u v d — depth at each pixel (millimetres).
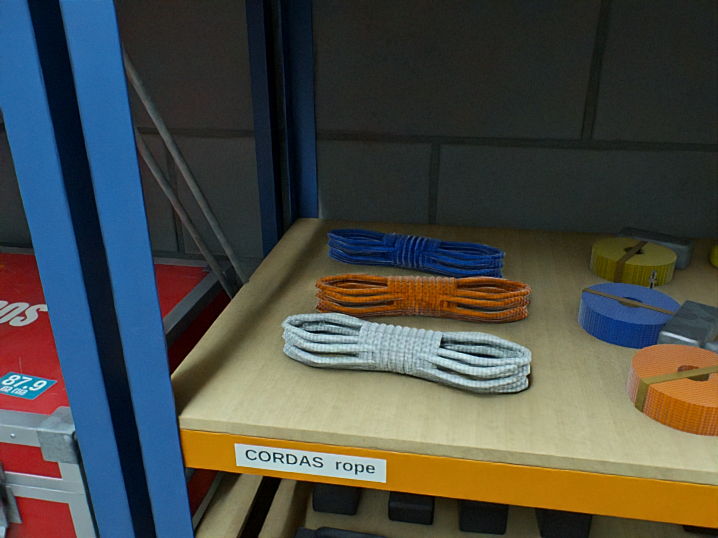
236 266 684
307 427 475
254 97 874
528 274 738
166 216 983
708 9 750
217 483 914
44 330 733
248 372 545
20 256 947
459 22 801
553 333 608
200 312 812
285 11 811
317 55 846
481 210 895
